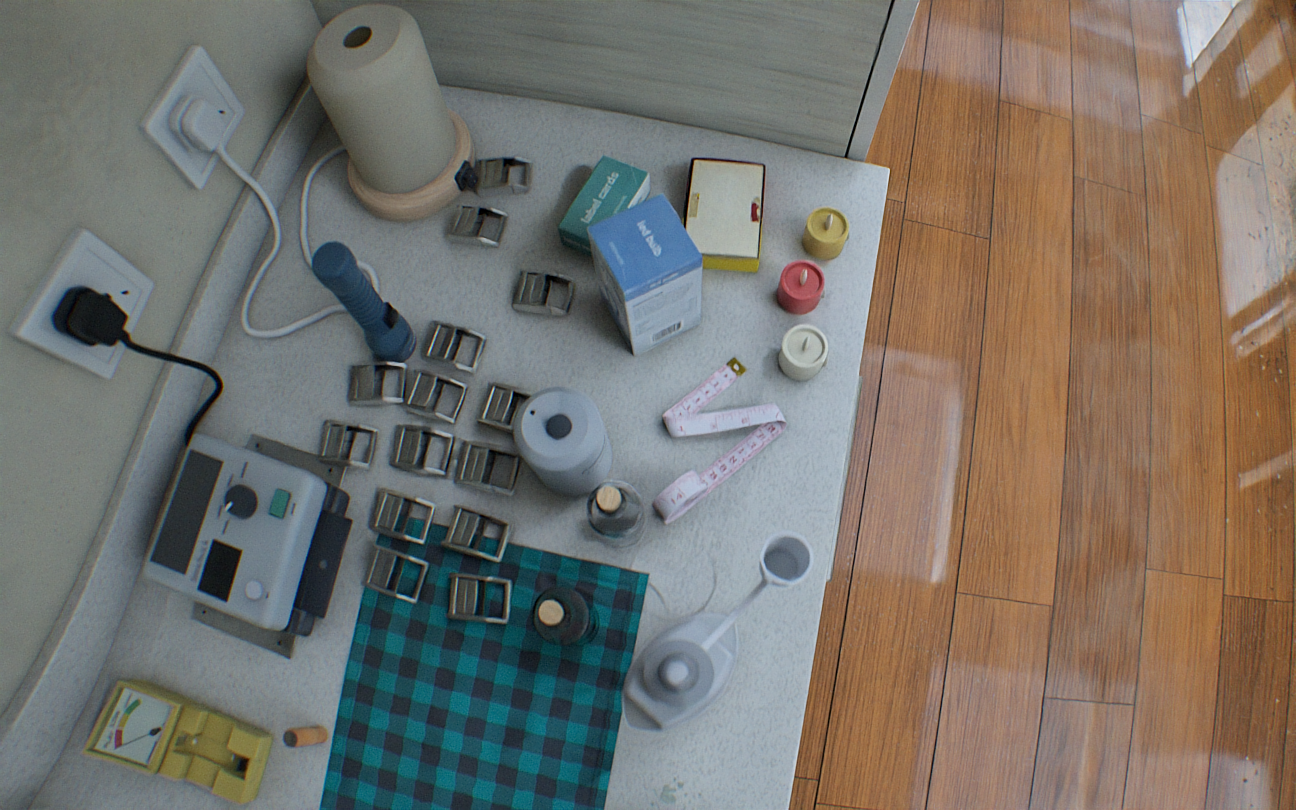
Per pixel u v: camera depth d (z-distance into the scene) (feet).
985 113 6.282
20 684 1.395
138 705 1.489
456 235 2.116
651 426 2.056
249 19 1.743
